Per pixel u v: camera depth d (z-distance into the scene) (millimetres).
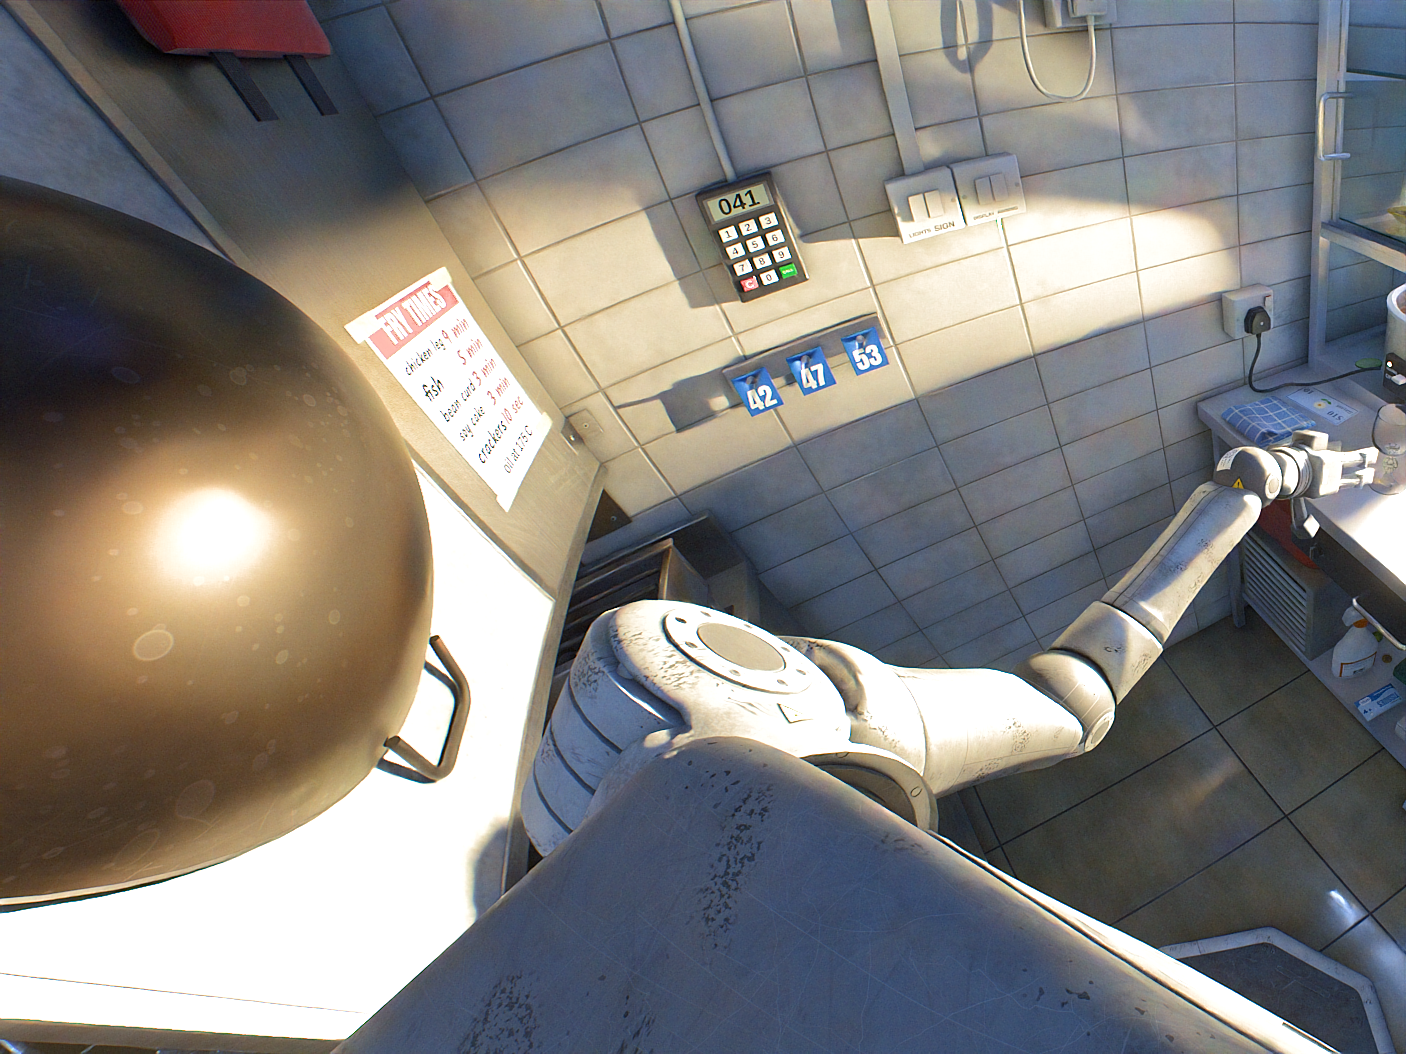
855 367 739
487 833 220
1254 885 1191
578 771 117
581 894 66
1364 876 1213
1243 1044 85
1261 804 1339
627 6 352
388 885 139
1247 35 828
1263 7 811
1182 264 1024
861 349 733
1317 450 756
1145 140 847
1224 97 876
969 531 1055
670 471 645
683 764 92
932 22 573
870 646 1036
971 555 1086
